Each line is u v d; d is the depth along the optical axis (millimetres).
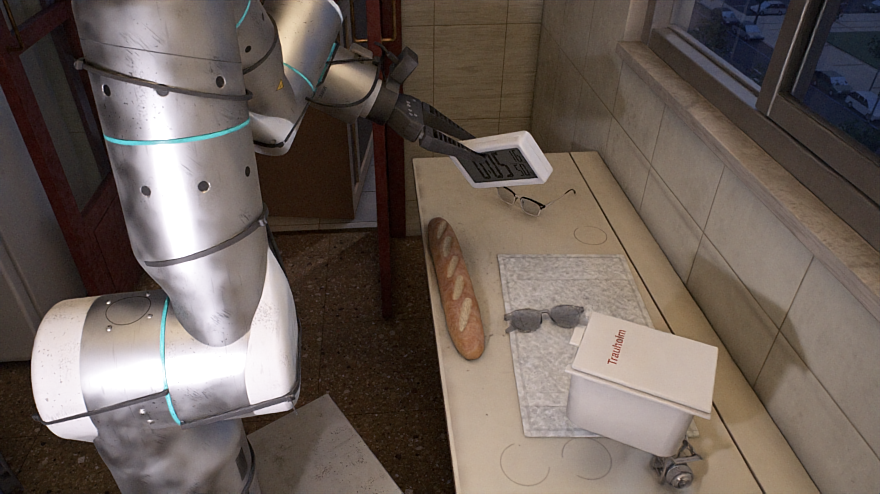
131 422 501
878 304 701
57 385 477
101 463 1711
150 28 392
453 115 2295
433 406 1874
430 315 2201
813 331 833
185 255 456
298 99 765
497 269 1220
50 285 1993
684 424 677
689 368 686
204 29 411
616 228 1336
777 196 876
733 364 1017
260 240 497
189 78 413
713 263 1079
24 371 1983
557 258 1242
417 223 2564
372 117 928
